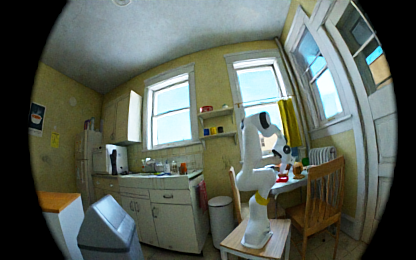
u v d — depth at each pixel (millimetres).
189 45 1884
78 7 485
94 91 2145
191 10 1266
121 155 1769
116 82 2232
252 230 566
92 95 2086
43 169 679
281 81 1741
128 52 1632
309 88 1433
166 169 1380
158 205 1146
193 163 1726
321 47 867
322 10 614
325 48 811
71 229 344
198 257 1045
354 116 622
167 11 1198
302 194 1409
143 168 1789
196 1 1148
